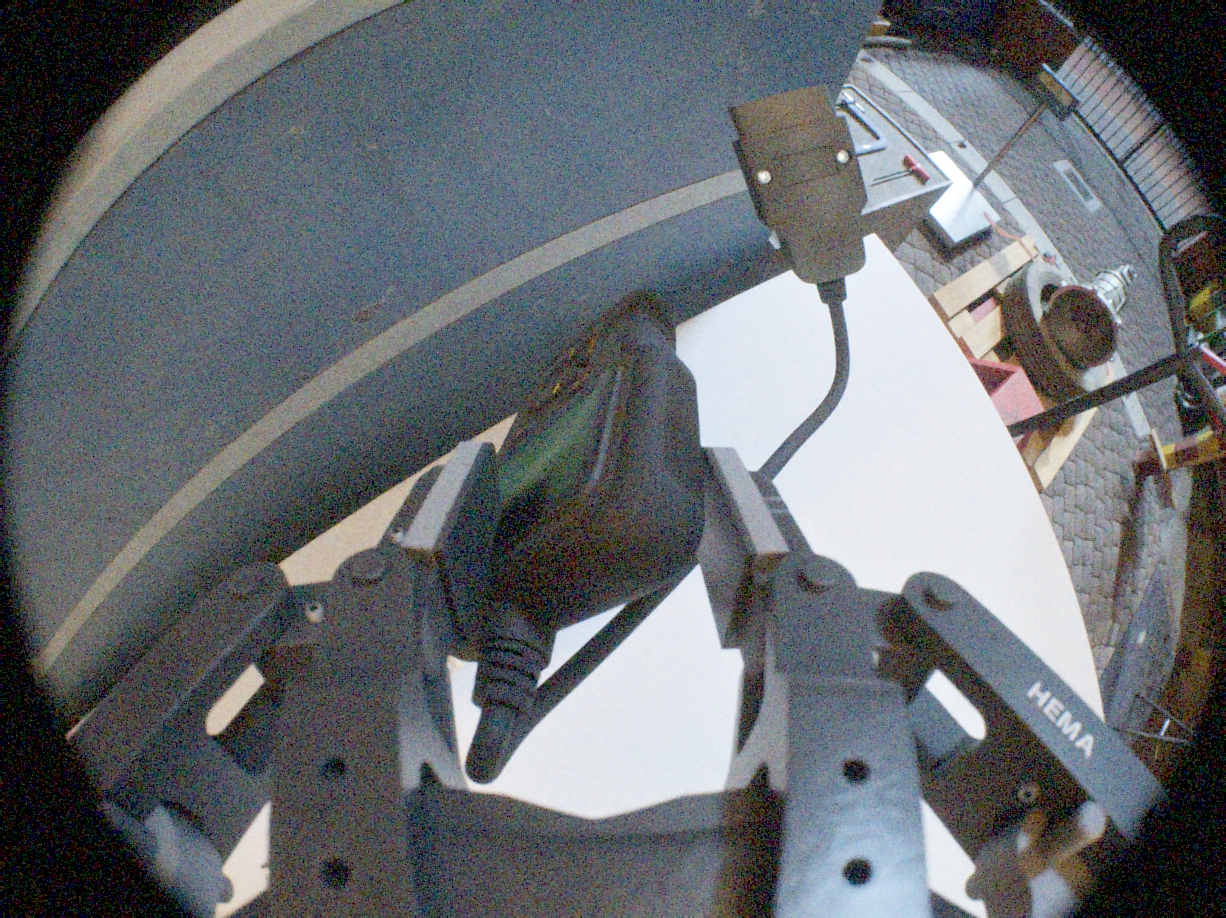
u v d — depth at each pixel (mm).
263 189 121
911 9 1922
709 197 313
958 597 50
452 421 425
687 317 525
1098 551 1287
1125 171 2037
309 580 358
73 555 159
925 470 410
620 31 145
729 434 406
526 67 144
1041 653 372
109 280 90
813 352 429
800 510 395
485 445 88
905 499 402
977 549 395
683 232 344
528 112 169
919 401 425
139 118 58
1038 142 1916
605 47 151
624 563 70
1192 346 1484
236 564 374
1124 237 1824
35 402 82
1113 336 914
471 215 212
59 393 95
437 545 61
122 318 108
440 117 146
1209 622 1222
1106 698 1132
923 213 994
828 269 140
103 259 81
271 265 156
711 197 314
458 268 245
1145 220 2003
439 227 207
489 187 201
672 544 71
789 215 130
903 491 404
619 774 339
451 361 332
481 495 83
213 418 203
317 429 292
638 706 354
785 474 401
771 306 437
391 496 380
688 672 362
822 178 121
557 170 215
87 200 58
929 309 452
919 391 428
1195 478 1429
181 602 345
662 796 336
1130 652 1180
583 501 76
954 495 406
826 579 55
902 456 411
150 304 117
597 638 98
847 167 117
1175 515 1356
